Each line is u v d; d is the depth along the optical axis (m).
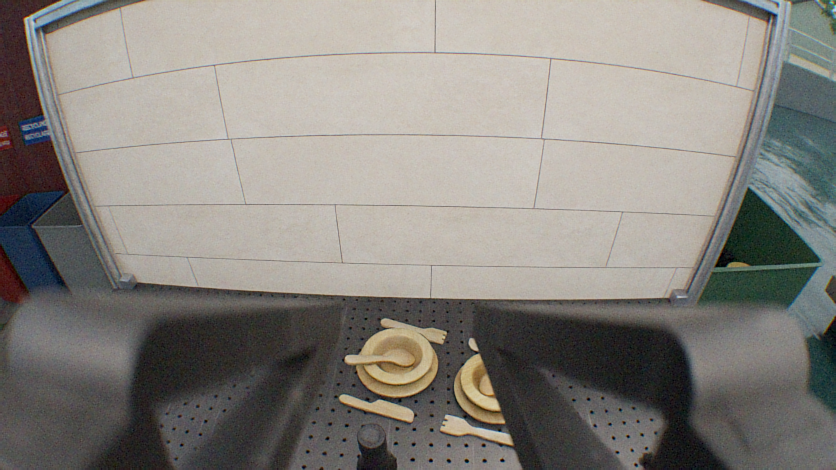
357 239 0.735
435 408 0.602
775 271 0.965
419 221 0.707
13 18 1.175
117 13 0.504
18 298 1.674
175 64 0.559
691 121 0.566
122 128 0.623
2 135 1.521
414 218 0.704
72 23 0.504
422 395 0.622
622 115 0.575
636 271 0.746
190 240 0.759
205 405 0.592
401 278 0.782
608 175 0.635
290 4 0.511
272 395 0.075
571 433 0.067
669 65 0.521
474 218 0.698
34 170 1.660
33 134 1.535
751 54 0.485
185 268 0.803
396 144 0.629
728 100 0.536
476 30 0.523
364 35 0.535
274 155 0.648
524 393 0.077
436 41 0.536
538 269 0.754
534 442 0.066
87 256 1.446
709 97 0.539
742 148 0.569
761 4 0.412
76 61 0.545
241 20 0.523
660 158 0.609
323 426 0.574
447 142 0.623
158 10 0.507
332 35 0.536
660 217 0.673
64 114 0.603
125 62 0.553
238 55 0.553
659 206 0.660
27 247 1.435
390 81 0.572
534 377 0.082
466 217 0.697
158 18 0.515
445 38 0.533
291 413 0.072
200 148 0.644
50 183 1.708
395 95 0.584
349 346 0.706
